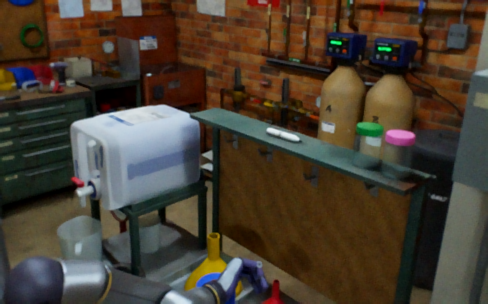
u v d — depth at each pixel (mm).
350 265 1319
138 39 4677
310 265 1436
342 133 3224
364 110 3074
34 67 4062
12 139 3488
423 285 2917
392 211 1180
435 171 2670
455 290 1050
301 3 3708
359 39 3057
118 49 4431
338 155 1211
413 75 2933
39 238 3366
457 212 1007
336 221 1321
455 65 2949
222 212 1709
